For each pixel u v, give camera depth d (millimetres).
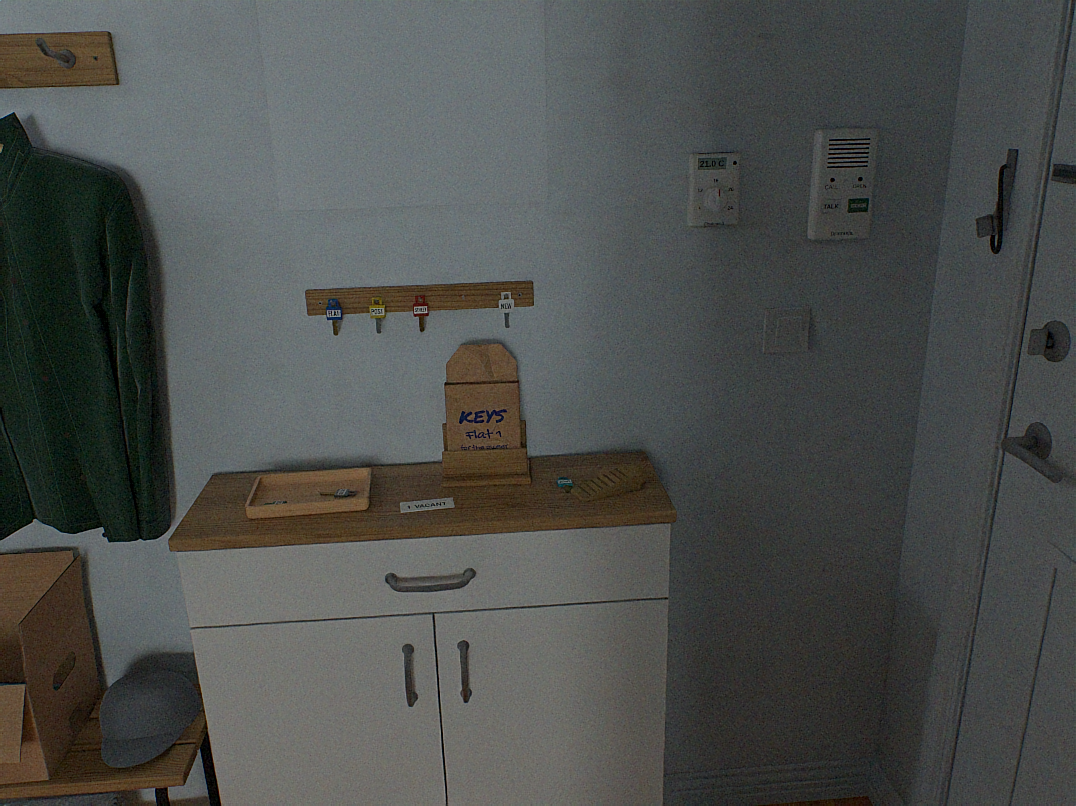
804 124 1509
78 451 1509
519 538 1420
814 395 1674
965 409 1539
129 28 1379
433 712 1516
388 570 1421
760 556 1779
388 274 1536
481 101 1455
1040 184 1305
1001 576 1461
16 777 1490
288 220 1493
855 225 1544
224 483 1572
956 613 1578
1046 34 1257
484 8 1409
